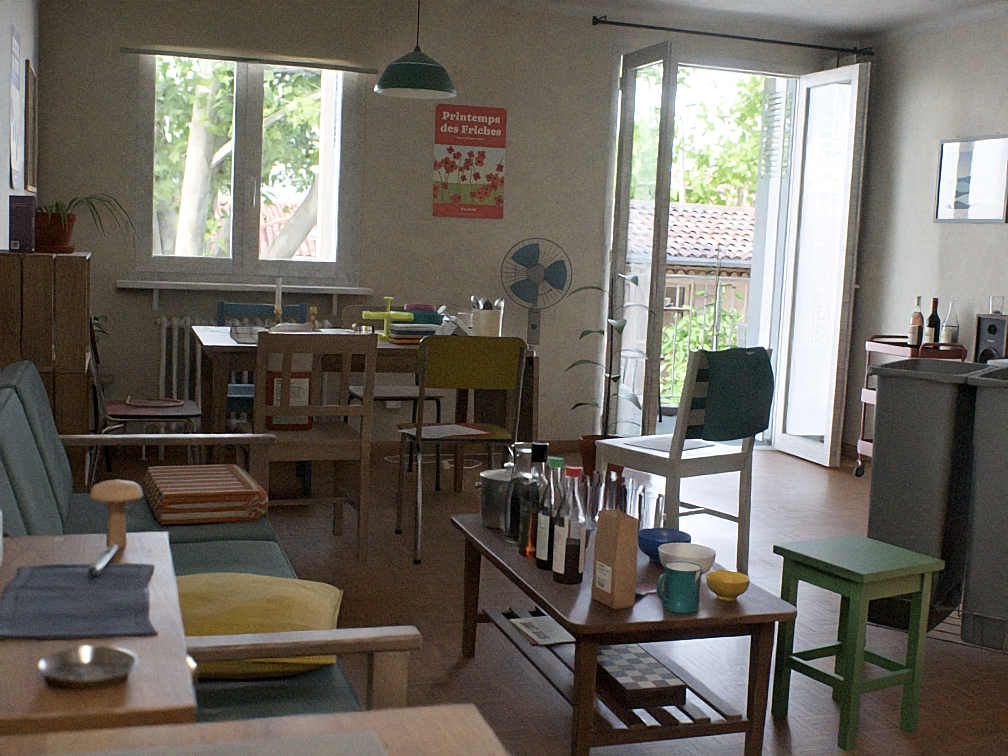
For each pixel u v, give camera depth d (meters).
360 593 3.933
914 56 6.566
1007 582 3.249
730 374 4.143
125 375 5.998
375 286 6.339
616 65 6.604
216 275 6.077
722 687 3.233
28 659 1.140
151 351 6.023
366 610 3.757
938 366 3.758
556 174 6.574
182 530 3.065
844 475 6.470
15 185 4.492
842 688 2.852
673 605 2.573
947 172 6.289
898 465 3.390
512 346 4.329
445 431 4.509
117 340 5.965
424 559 4.388
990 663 3.515
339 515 4.665
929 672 3.417
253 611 2.072
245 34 5.881
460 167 6.400
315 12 5.976
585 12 6.506
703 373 4.193
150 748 0.934
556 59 6.492
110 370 5.972
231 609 2.067
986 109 6.010
